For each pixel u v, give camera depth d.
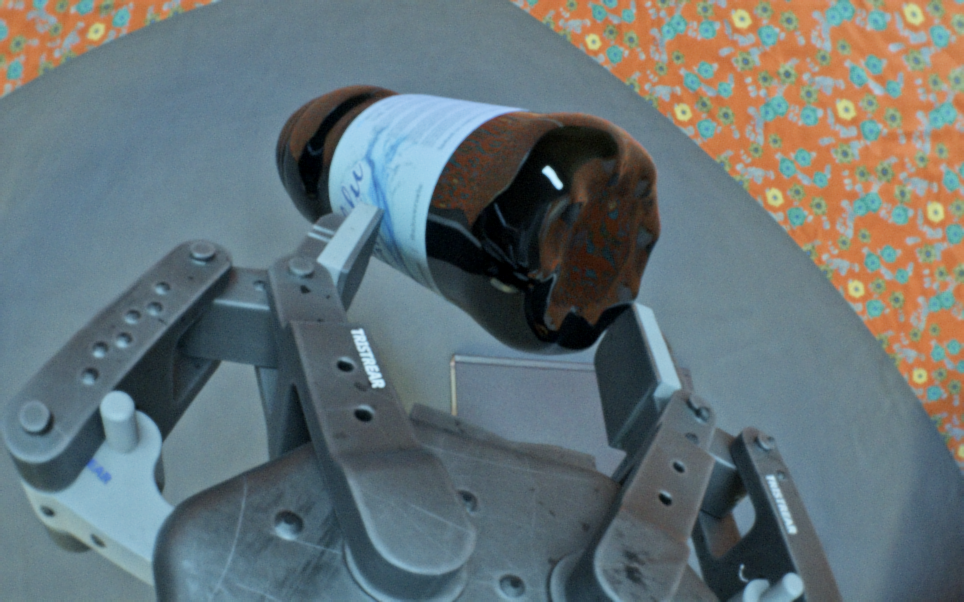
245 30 0.551
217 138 0.446
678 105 0.660
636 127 0.641
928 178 0.436
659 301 0.485
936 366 0.511
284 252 0.402
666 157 0.623
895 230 0.501
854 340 0.557
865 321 0.584
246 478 0.058
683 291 0.502
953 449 0.514
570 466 0.081
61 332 0.304
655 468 0.078
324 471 0.061
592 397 0.389
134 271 0.352
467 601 0.055
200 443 0.305
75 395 0.052
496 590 0.058
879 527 0.413
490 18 0.704
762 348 0.494
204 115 0.457
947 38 0.332
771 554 0.082
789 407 0.463
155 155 0.415
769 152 0.595
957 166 0.396
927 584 0.385
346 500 0.054
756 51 0.537
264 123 0.471
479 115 0.126
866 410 0.498
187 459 0.296
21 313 0.296
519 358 0.392
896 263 0.516
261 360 0.097
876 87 0.440
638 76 0.681
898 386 0.544
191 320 0.078
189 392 0.086
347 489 0.054
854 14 0.413
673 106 0.667
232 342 0.093
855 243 0.554
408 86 0.557
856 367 0.531
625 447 0.118
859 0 0.398
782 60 0.518
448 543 0.052
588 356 0.429
